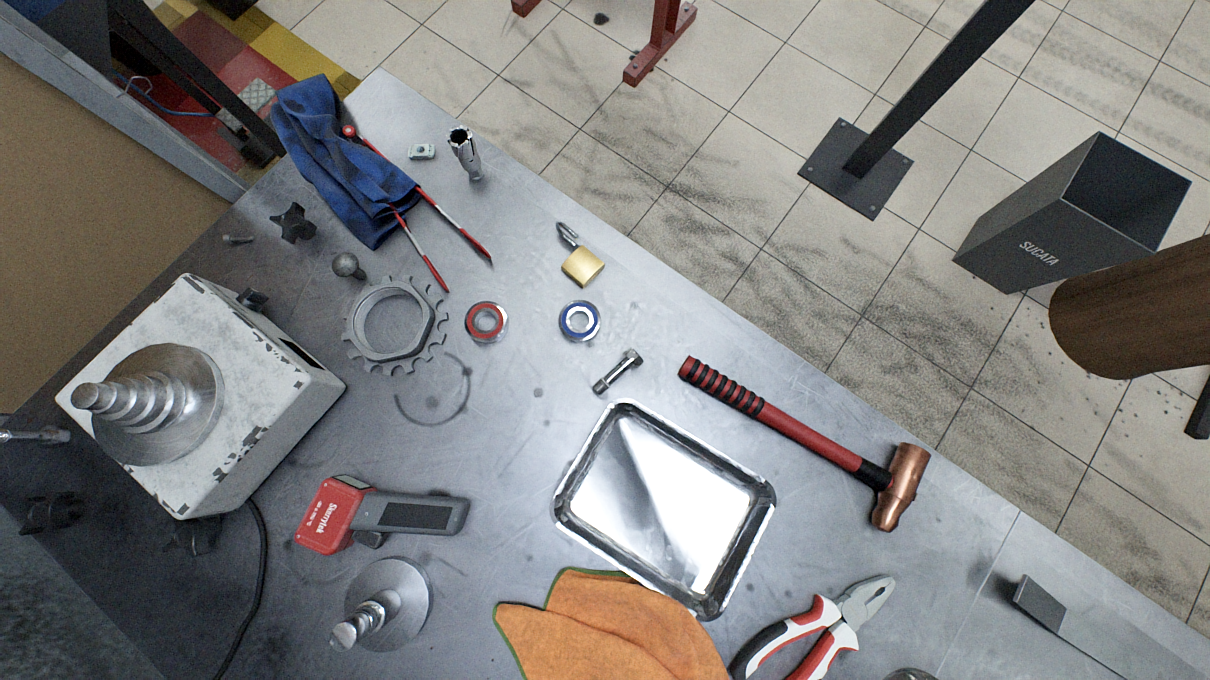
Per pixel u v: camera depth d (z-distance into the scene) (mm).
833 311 1478
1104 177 1240
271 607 466
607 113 1657
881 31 1739
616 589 442
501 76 1697
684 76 1694
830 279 1504
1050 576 471
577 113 1657
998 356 1441
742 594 468
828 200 1572
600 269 543
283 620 463
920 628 460
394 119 603
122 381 399
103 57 841
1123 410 1400
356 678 451
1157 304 1193
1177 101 1661
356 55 1721
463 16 1762
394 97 611
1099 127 1636
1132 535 1316
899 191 1579
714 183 1589
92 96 419
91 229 501
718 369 523
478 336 517
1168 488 1346
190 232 590
